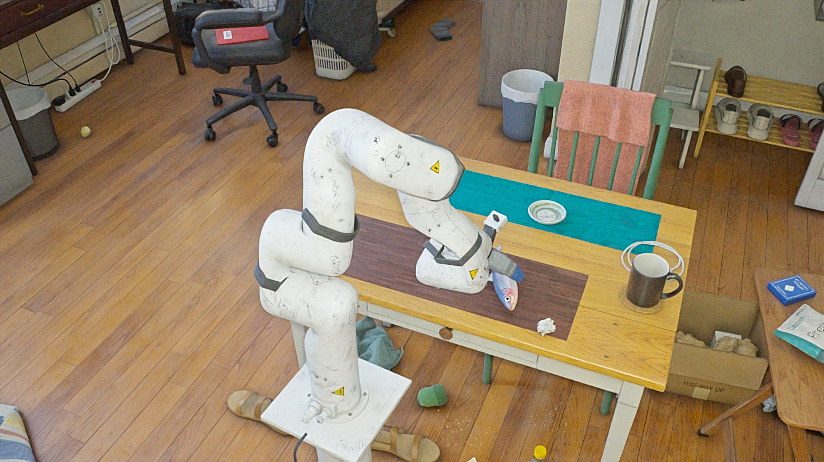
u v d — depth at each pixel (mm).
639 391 1448
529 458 2068
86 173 3263
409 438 2109
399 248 1687
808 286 1662
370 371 1432
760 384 2275
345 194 1096
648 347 1437
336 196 1086
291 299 1179
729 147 3423
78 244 2853
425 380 2300
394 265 1639
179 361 2364
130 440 2116
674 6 2645
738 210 3020
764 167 3284
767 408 2169
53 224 2958
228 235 2896
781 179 3206
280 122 3622
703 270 2716
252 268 2735
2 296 2611
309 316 1174
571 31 2949
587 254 1668
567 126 2112
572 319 1500
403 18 4710
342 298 1168
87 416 2184
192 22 4255
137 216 3000
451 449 2094
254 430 2147
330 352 1222
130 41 4074
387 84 3951
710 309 2310
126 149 3426
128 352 2395
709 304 2298
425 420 2176
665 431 2137
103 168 3295
